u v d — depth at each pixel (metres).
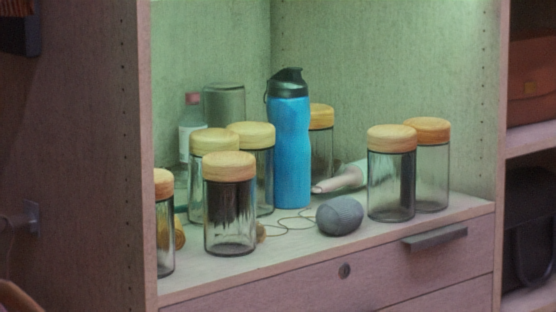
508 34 2.520
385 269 2.411
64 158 2.180
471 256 2.556
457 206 2.547
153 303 2.093
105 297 2.158
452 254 2.520
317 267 2.304
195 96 2.751
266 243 2.343
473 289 2.576
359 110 2.794
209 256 2.279
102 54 2.063
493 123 2.551
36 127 2.224
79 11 2.089
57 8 2.129
